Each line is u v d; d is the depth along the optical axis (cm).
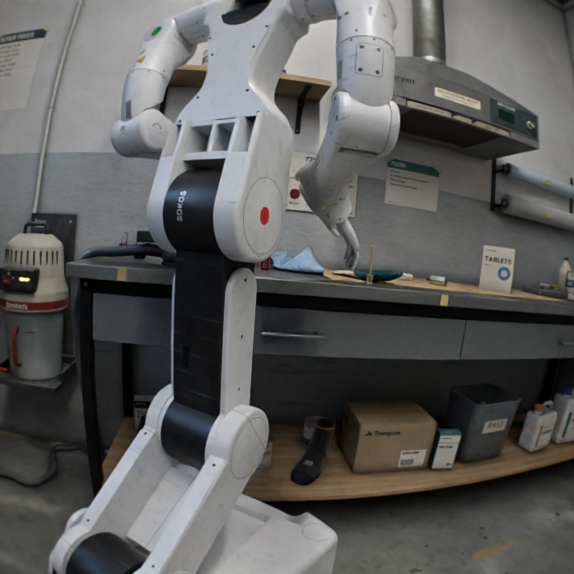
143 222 154.4
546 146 176.5
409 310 113.9
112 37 139.8
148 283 102.3
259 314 107.2
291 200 160.9
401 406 150.2
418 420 137.1
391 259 171.3
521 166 175.5
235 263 68.3
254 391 170.6
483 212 175.2
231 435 66.7
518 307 114.8
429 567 106.2
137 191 152.2
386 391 179.9
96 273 95.4
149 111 70.7
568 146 179.0
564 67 172.6
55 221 147.3
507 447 152.5
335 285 104.7
